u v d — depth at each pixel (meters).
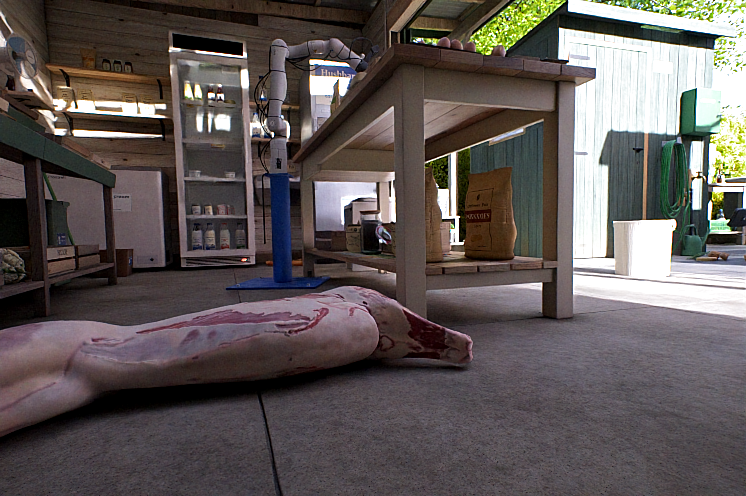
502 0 4.120
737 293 1.903
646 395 0.780
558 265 1.418
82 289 2.485
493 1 4.252
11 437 0.674
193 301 1.950
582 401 0.755
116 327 0.819
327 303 0.938
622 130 4.137
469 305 1.705
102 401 0.802
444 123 1.897
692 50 4.380
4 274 1.489
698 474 0.537
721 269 2.947
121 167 3.427
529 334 1.227
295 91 4.449
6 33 3.046
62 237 2.781
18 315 1.710
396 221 1.281
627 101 4.139
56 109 3.591
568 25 3.874
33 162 1.627
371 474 0.540
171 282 2.743
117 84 3.929
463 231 5.801
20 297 1.637
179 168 3.534
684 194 4.375
